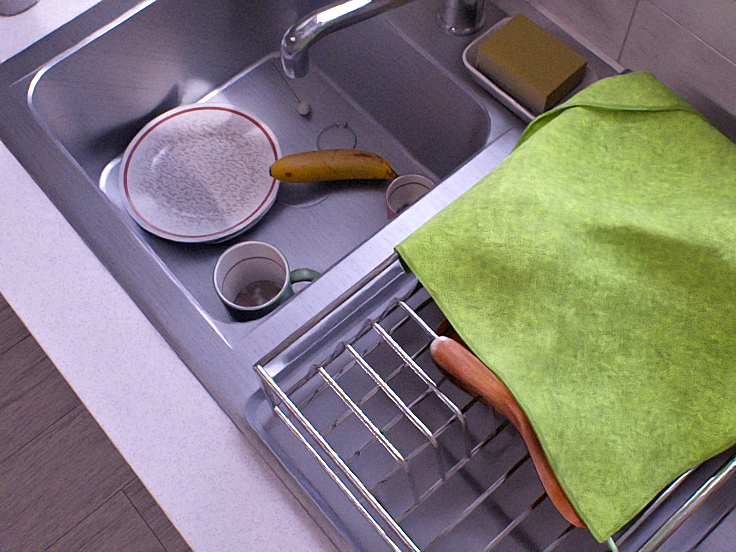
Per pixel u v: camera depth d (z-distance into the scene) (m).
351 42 1.069
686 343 0.715
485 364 0.679
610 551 0.683
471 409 0.773
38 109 0.973
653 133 0.759
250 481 0.761
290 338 0.683
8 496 1.677
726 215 0.697
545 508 0.732
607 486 0.695
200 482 0.763
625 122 0.765
